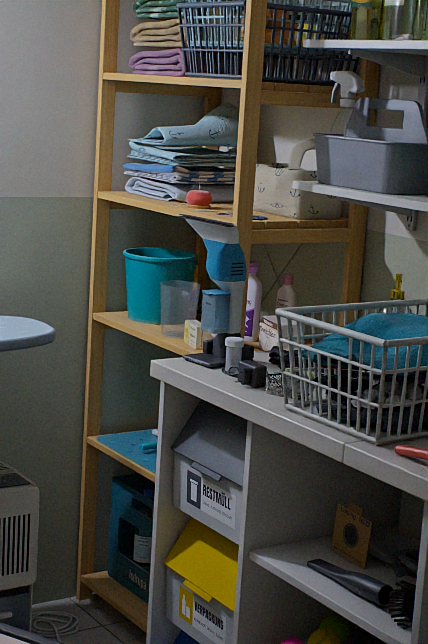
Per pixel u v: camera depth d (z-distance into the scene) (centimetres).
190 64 299.7
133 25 337.1
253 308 315.6
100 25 331.7
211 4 286.6
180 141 319.2
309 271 323.8
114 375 355.5
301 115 323.2
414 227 288.5
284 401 236.9
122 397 358.4
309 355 228.3
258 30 274.5
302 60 321.6
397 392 223.1
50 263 337.2
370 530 244.3
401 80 290.4
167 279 329.5
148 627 285.9
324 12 287.8
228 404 247.5
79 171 336.6
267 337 305.8
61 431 349.4
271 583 257.1
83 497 353.8
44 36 323.5
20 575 315.1
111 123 335.4
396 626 220.5
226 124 327.3
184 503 276.3
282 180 297.6
